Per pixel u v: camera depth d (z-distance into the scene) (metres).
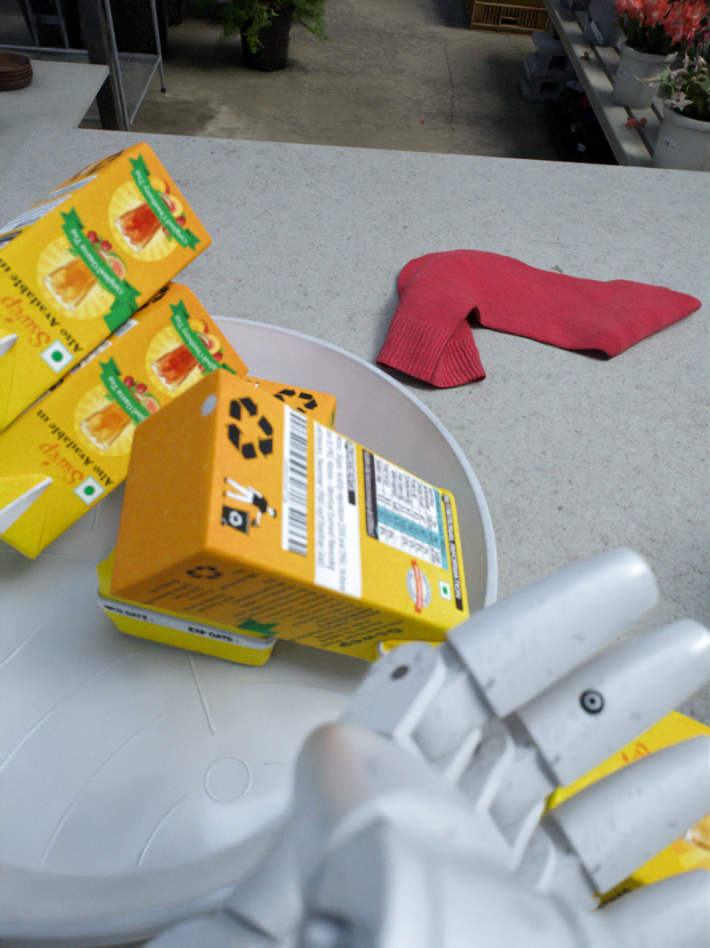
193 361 0.247
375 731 0.088
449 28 3.332
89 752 0.216
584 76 2.063
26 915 0.161
